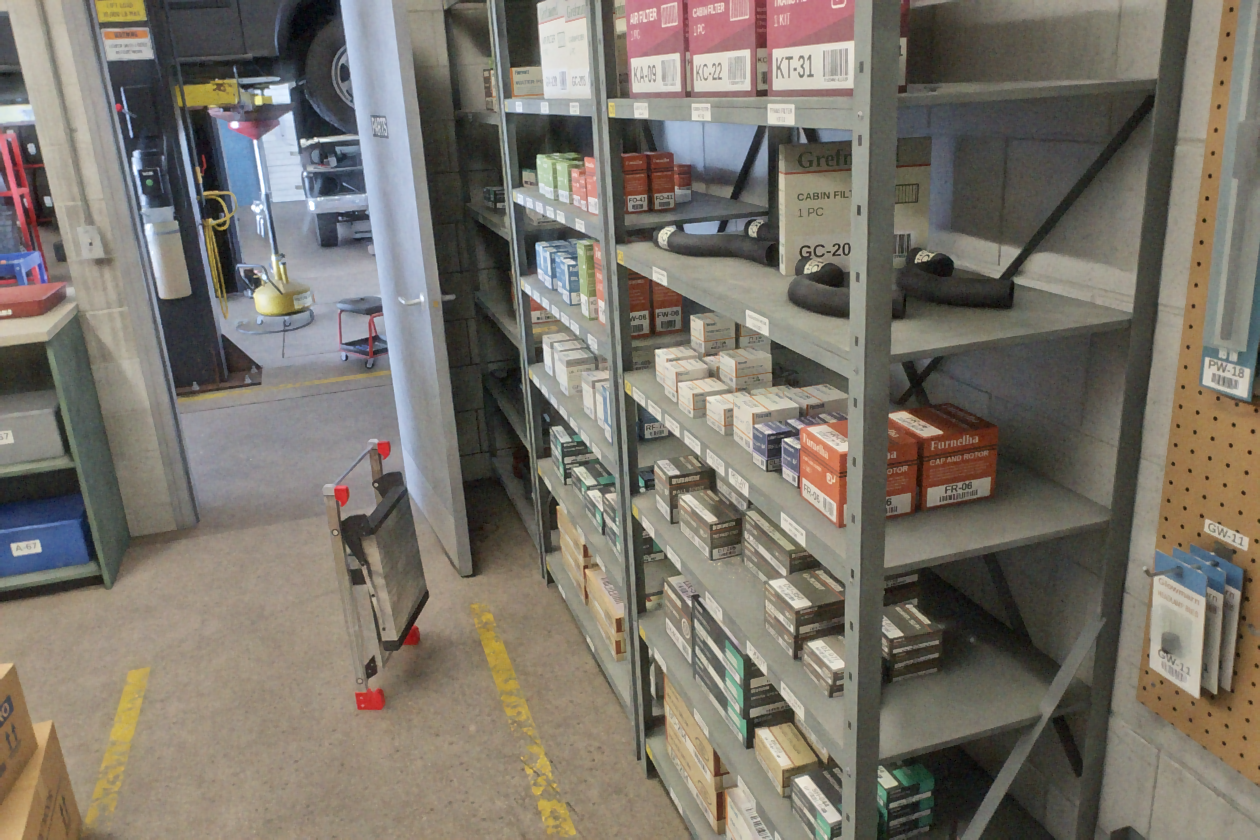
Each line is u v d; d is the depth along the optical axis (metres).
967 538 1.315
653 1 1.716
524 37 3.948
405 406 3.980
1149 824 1.417
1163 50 1.153
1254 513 1.145
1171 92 1.173
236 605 3.437
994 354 1.589
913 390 1.789
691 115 1.550
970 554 1.288
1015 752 1.431
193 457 4.911
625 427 2.170
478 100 3.962
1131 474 1.330
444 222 4.059
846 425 1.437
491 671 2.959
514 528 3.909
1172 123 1.186
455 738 2.662
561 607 3.298
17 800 2.064
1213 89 1.115
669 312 2.279
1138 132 1.250
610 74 1.972
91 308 3.748
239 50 6.323
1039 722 1.416
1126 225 1.292
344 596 2.696
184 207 5.698
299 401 5.722
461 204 4.059
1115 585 1.381
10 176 9.543
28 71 3.472
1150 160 1.192
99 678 3.043
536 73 3.120
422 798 2.443
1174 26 1.148
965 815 1.662
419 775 2.526
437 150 3.969
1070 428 1.450
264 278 7.574
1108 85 1.148
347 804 2.438
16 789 2.097
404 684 2.919
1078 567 1.476
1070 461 1.458
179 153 5.705
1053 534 1.323
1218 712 1.238
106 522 3.676
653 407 1.963
